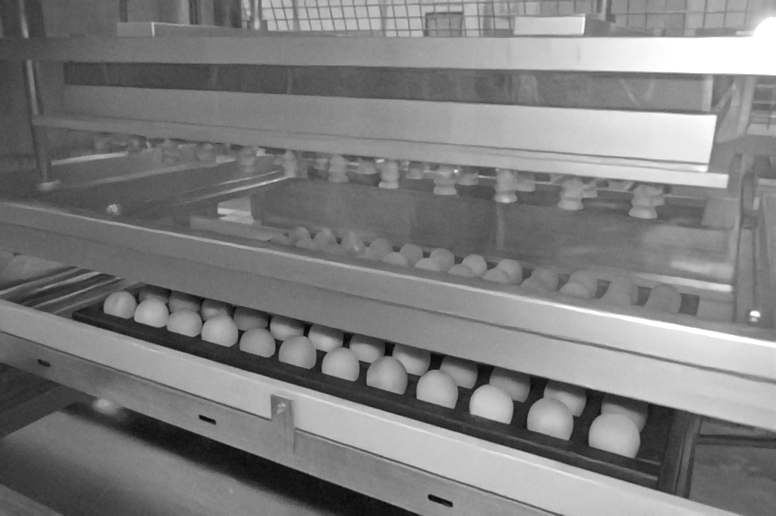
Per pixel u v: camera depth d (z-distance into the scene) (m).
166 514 0.677
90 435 0.816
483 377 0.732
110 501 0.696
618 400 0.638
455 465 0.617
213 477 0.738
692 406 0.434
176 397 0.782
